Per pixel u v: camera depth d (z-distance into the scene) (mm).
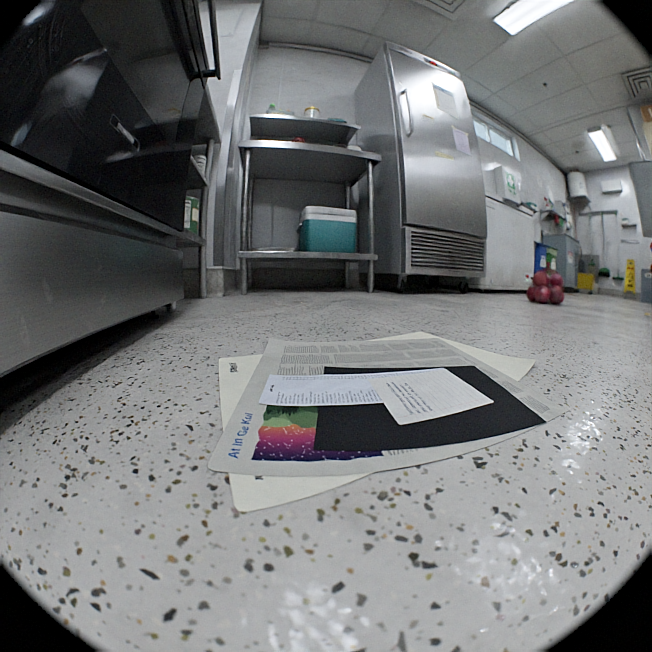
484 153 2202
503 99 1801
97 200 216
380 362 315
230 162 1214
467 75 1627
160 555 51
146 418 159
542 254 2098
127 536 53
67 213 180
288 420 183
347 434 164
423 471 120
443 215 1278
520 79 1310
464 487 99
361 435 162
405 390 229
